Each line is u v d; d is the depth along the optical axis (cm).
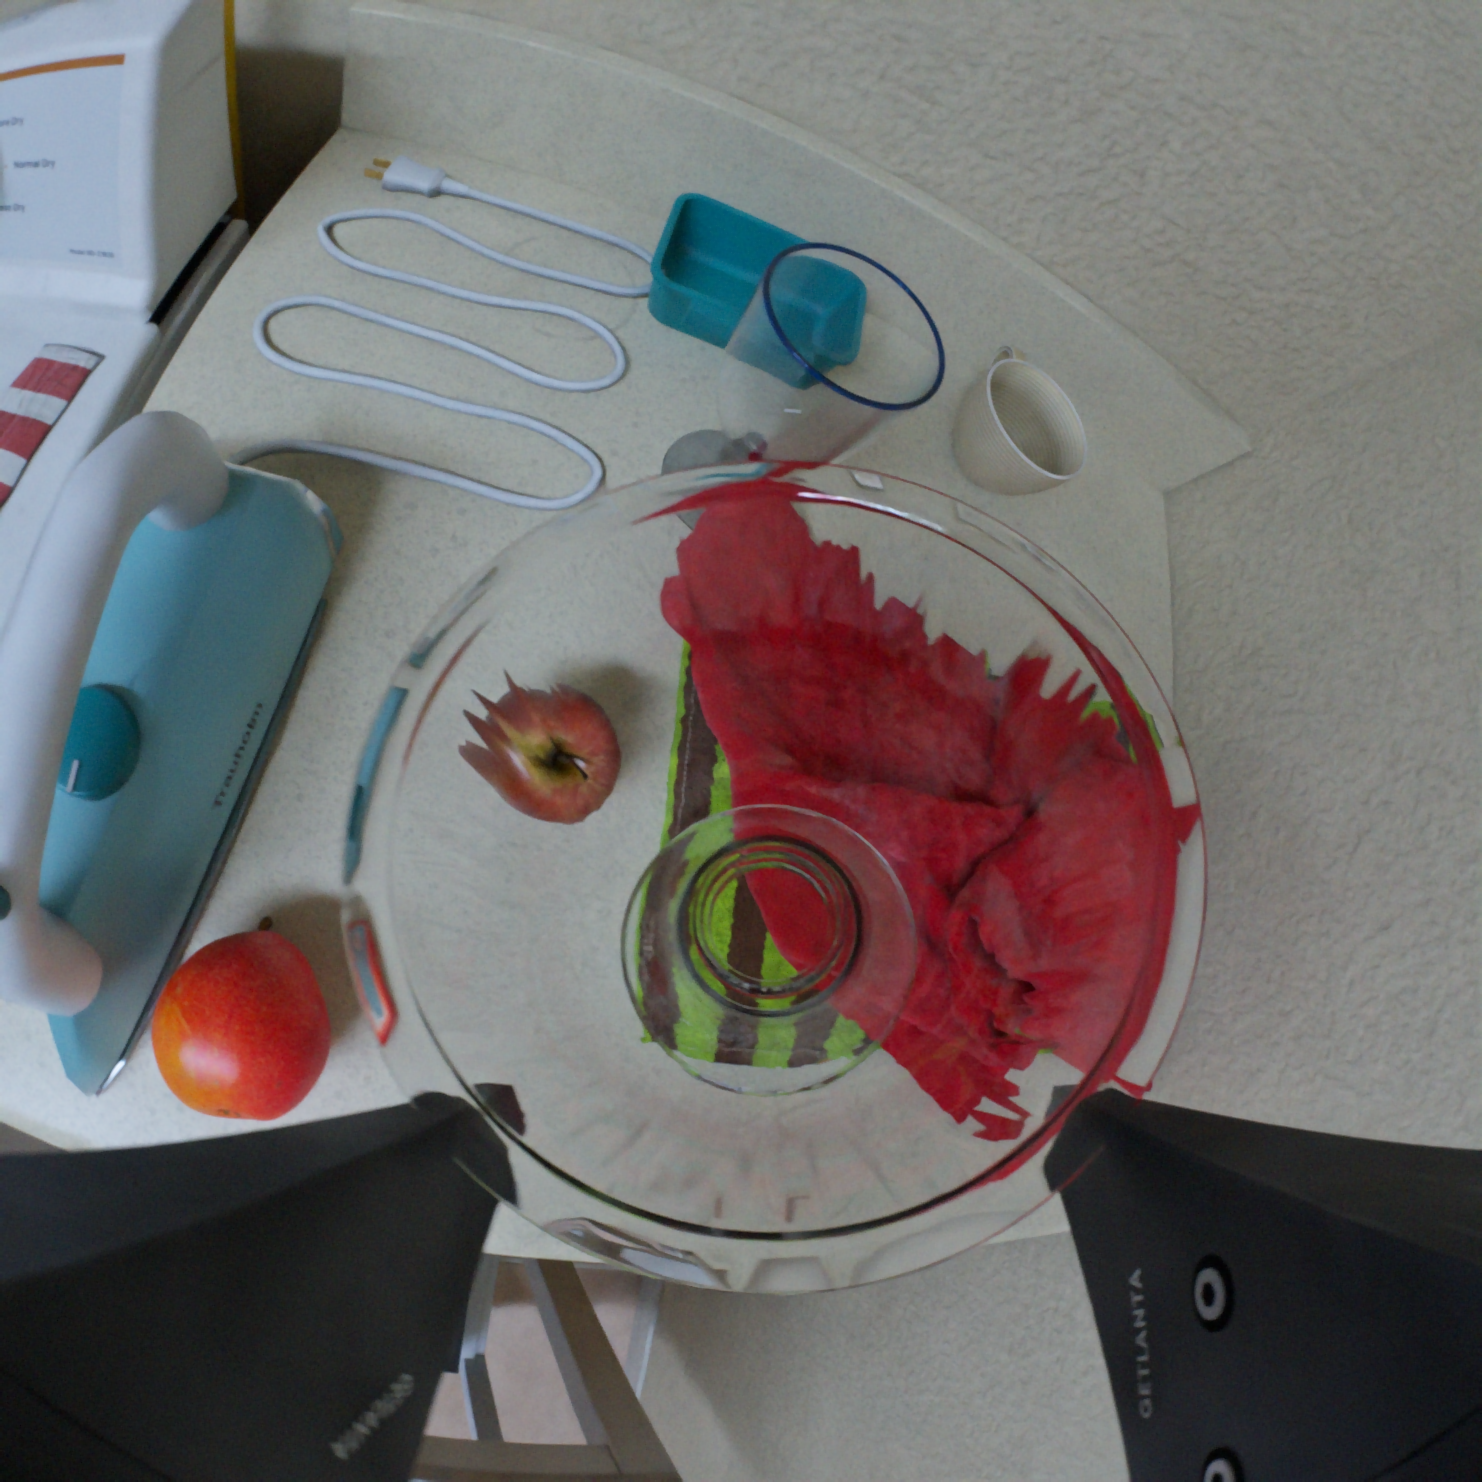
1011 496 50.0
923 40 28.0
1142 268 39.1
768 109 34.8
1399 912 32.5
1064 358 47.2
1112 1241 7.2
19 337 25.9
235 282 31.6
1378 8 12.1
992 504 49.1
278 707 30.0
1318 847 39.3
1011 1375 45.9
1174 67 24.1
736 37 30.0
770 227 40.2
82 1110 23.8
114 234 24.3
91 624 17.2
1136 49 24.1
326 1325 5.1
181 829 24.2
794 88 33.0
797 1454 63.9
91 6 12.9
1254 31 19.2
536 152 37.7
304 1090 24.2
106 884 21.0
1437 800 31.6
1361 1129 30.2
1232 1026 41.8
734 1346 84.6
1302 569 44.1
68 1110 23.5
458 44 29.3
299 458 32.3
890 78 31.0
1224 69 22.7
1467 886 28.4
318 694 31.4
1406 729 34.5
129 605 22.1
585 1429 38.0
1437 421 32.7
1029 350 47.5
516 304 37.3
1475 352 28.6
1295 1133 5.6
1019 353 44.9
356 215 34.3
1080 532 52.5
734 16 28.6
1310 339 38.4
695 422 41.0
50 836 19.9
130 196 22.7
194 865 25.9
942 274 42.9
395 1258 6.6
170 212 25.6
